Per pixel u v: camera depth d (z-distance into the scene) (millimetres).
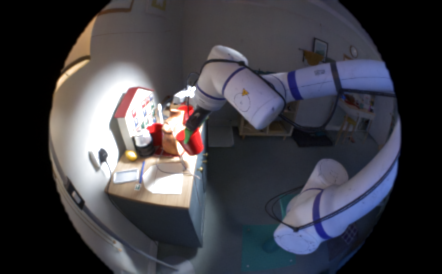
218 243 996
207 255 895
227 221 1176
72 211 193
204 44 1775
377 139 2183
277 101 303
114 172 564
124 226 577
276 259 830
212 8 1465
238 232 1086
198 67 1957
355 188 205
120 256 398
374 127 2328
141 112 728
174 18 1213
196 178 750
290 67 1949
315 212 280
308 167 1721
